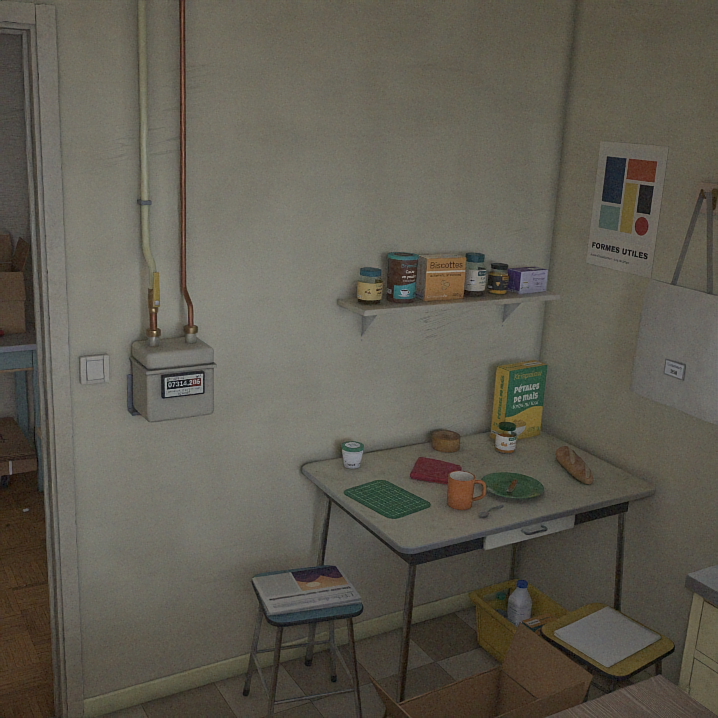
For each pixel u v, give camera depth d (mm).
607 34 2994
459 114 2973
